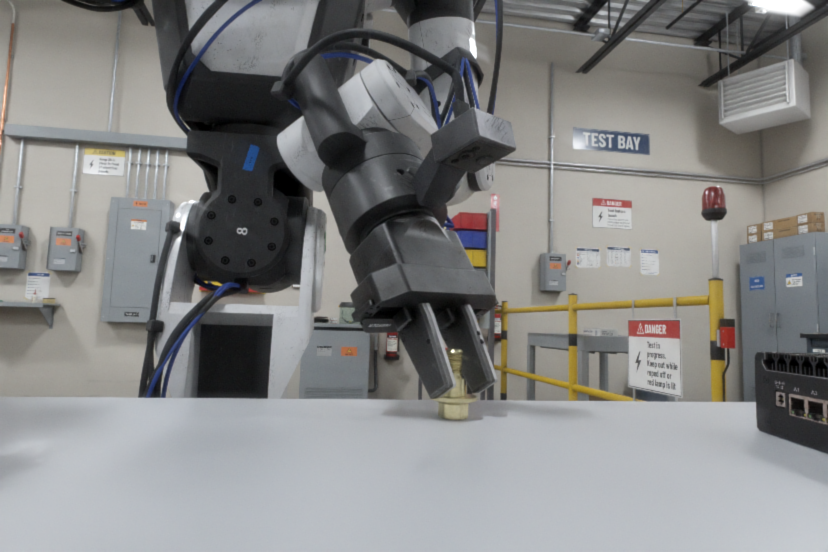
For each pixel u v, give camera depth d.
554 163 5.821
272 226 0.616
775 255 5.444
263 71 0.607
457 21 0.706
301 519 0.177
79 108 5.123
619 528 0.178
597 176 5.924
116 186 5.111
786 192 5.929
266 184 0.619
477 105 0.679
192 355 0.585
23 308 4.885
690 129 6.166
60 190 5.028
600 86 6.033
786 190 5.930
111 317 4.858
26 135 4.932
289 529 0.169
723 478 0.243
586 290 5.778
